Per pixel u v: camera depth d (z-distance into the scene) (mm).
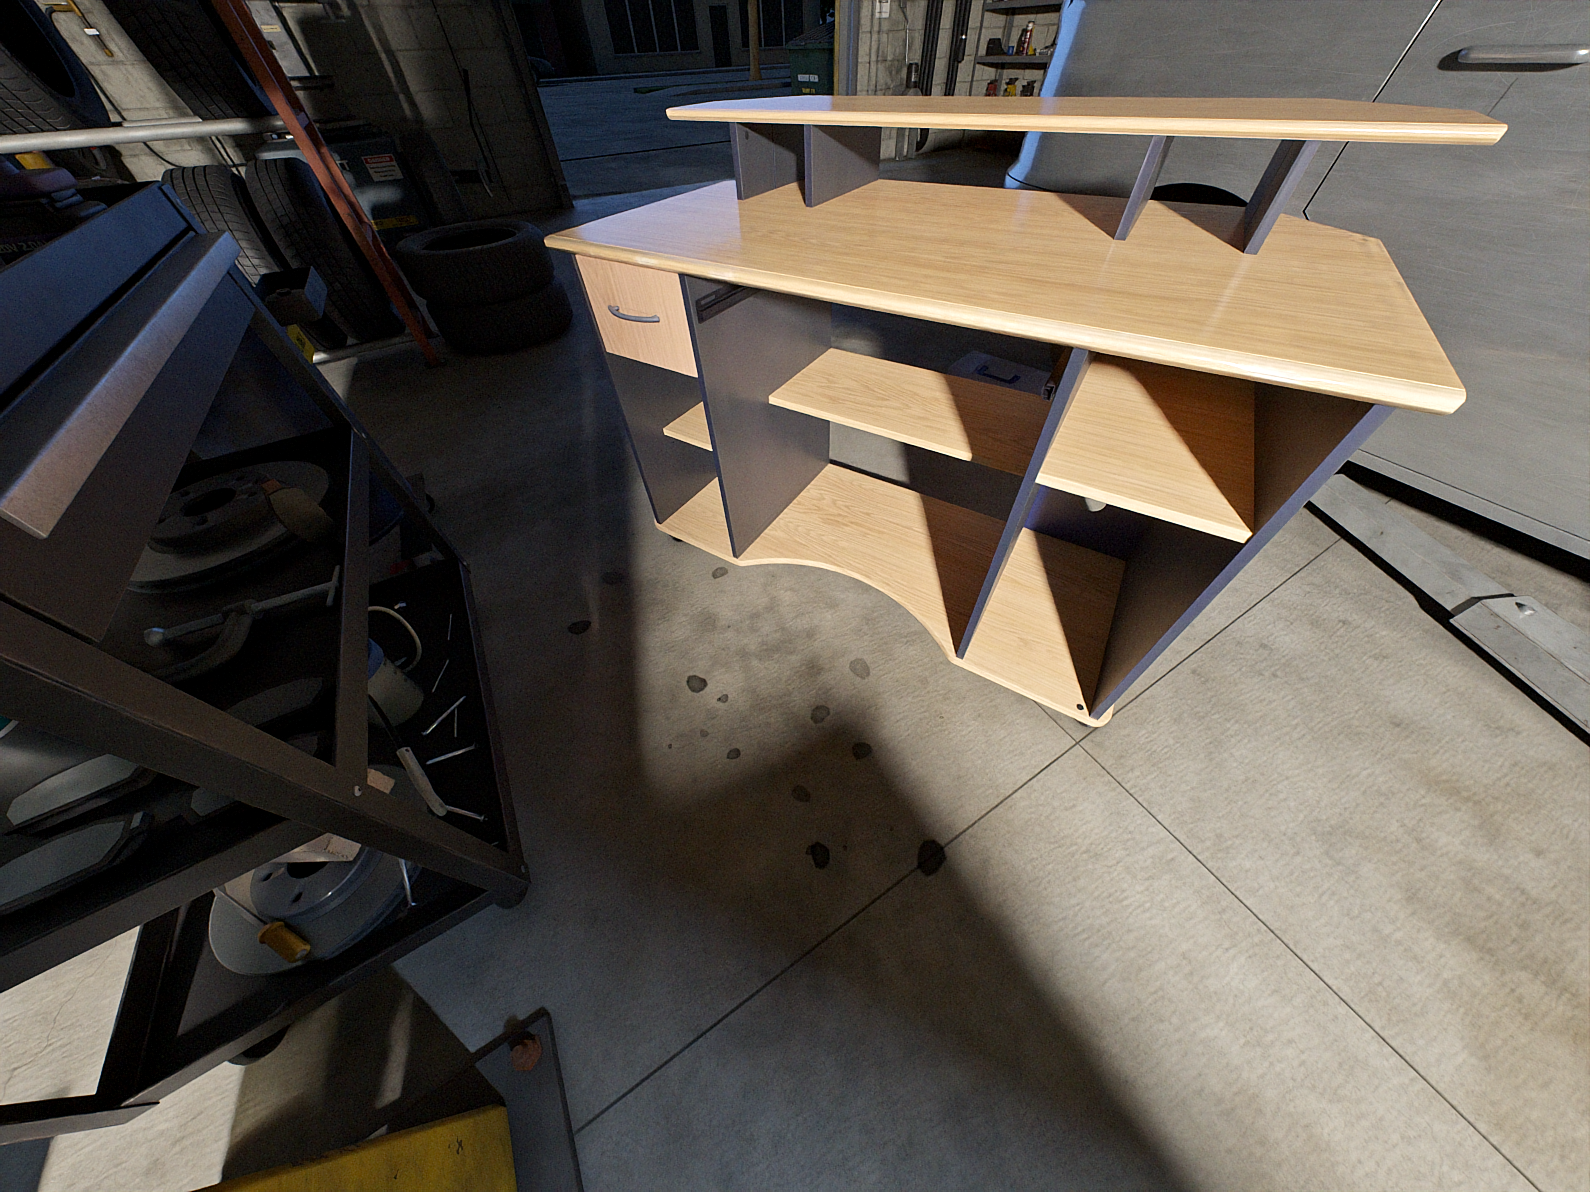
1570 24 792
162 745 325
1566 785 890
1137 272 633
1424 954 736
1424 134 535
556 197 4349
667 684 1086
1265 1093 646
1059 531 1235
